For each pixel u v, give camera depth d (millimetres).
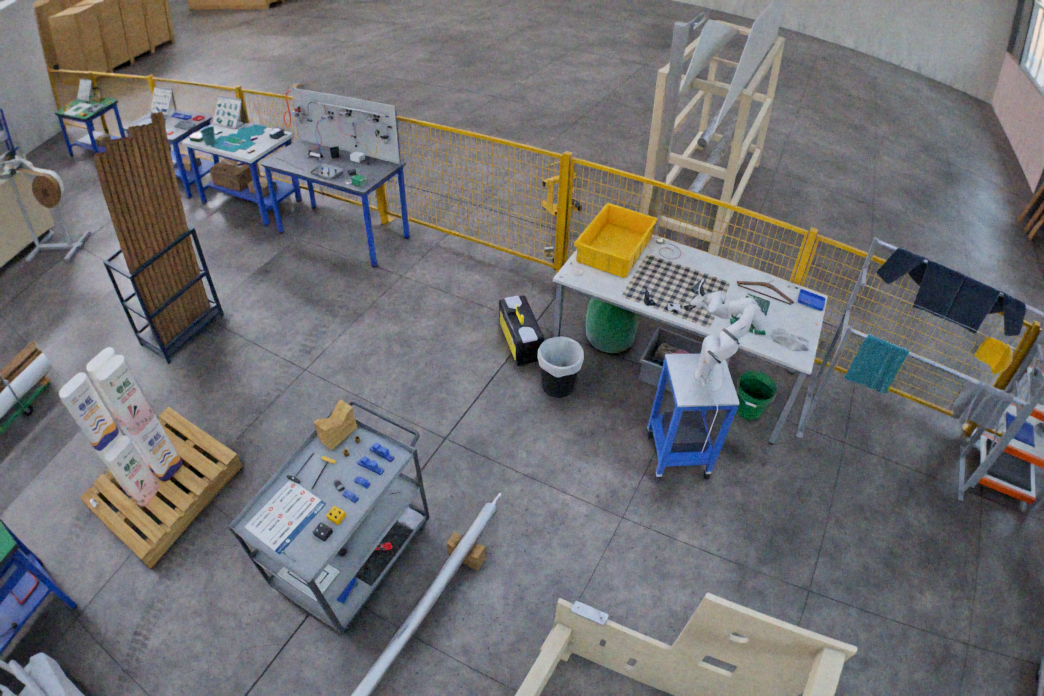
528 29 10936
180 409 4411
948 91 10761
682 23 4130
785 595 3452
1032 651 2877
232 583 3446
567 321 5174
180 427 4111
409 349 4920
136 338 4955
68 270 5691
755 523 3832
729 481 4073
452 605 3447
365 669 3133
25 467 3884
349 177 5260
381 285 5472
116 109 7281
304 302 5304
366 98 8489
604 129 7762
